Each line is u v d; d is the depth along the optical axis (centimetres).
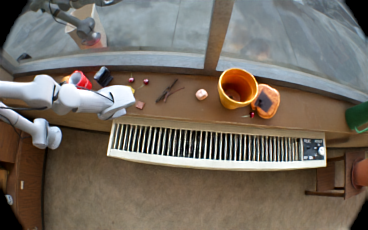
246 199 118.2
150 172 124.5
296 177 122.5
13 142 79.8
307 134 71.4
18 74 69.4
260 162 67.5
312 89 67.2
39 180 105.5
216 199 118.6
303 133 71.6
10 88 22.4
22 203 77.6
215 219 113.5
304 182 120.7
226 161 67.7
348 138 84.9
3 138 69.0
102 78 62.1
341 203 110.2
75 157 125.9
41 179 108.6
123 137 74.8
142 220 112.3
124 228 109.3
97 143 130.5
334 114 66.4
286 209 113.9
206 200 118.4
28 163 94.0
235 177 123.9
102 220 110.2
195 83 69.4
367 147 123.0
